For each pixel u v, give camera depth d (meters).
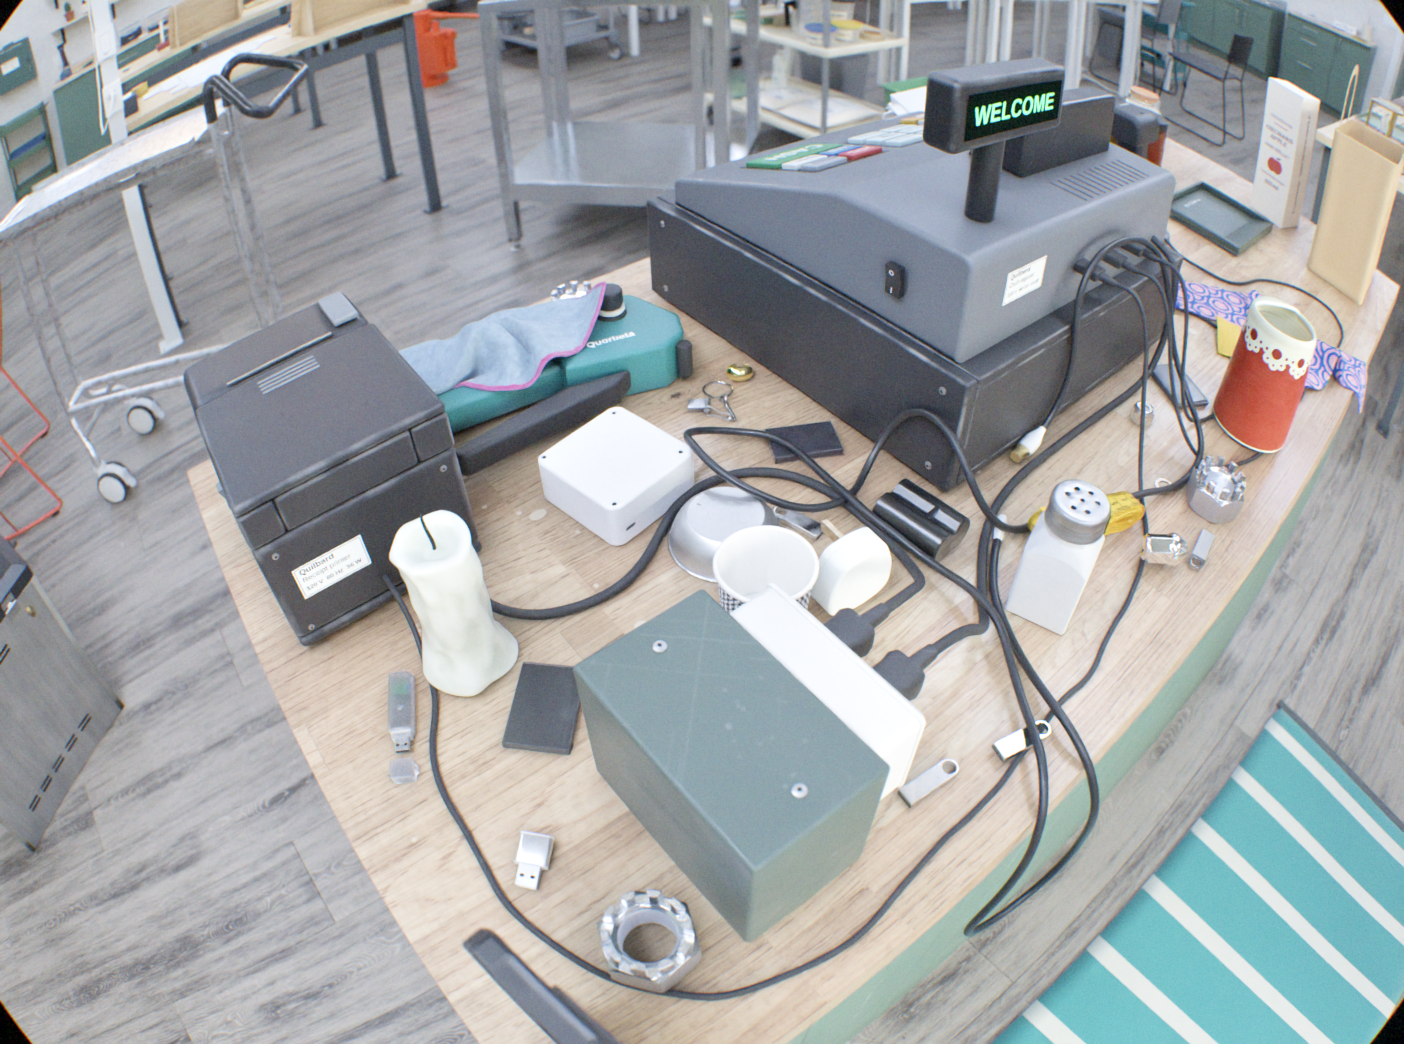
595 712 0.424
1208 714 1.498
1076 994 1.138
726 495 0.611
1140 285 0.673
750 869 0.345
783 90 3.304
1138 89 1.163
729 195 0.692
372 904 1.308
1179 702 1.346
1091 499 0.499
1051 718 0.500
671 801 0.389
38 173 4.536
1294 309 0.617
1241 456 0.666
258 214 3.285
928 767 0.486
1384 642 1.551
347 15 2.495
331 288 2.733
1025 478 0.652
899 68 3.034
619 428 0.647
